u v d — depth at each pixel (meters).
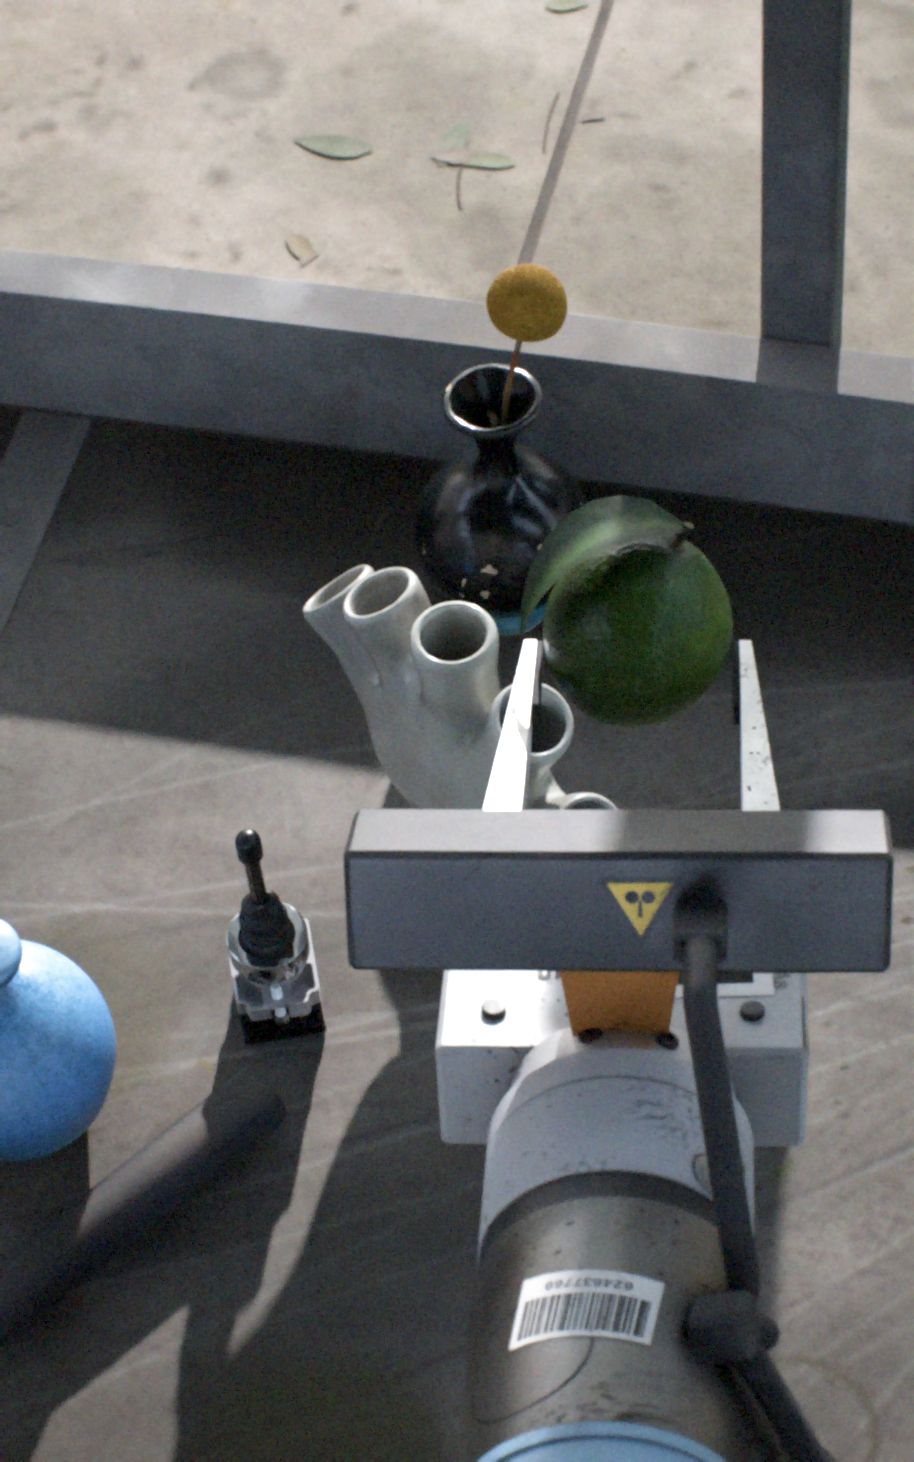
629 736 1.191
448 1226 1.064
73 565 1.265
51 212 2.456
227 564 1.259
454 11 2.580
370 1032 1.116
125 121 2.520
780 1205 1.060
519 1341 0.639
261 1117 1.076
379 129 2.491
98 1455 1.018
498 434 1.129
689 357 1.217
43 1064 1.040
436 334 1.234
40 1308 1.040
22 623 1.247
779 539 1.248
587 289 2.358
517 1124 0.700
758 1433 0.637
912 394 1.198
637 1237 0.655
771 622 1.221
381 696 1.081
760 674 1.206
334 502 1.276
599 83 2.509
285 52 2.561
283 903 1.096
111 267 1.272
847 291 2.340
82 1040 1.051
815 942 0.692
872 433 1.213
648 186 2.427
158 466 1.296
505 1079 0.735
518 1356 0.636
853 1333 1.028
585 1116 0.688
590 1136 0.682
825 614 1.222
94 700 1.220
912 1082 1.087
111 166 2.485
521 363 1.229
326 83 2.532
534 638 1.224
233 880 1.161
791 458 1.235
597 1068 0.700
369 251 2.401
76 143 2.507
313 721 1.206
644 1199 0.665
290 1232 1.067
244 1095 1.076
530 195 2.429
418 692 1.059
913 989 1.111
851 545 1.243
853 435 1.216
